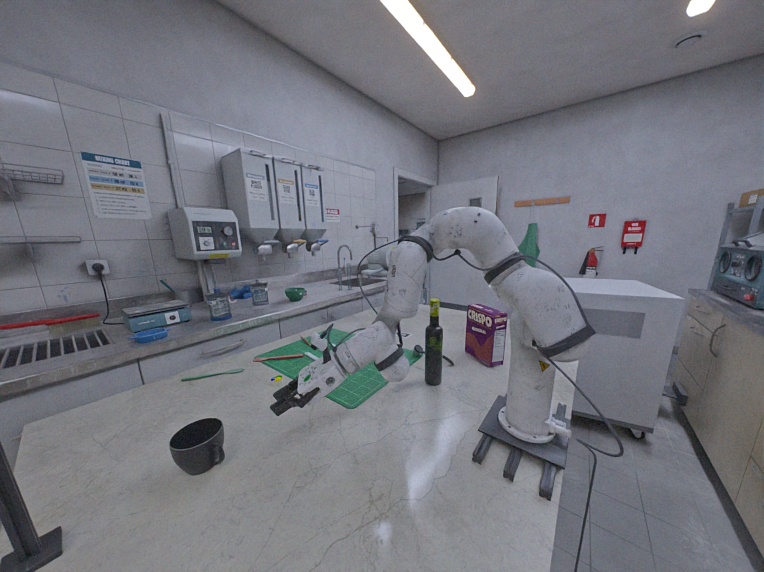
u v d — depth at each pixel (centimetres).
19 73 105.0
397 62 211.3
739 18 175.2
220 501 49.8
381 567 39.3
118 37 125.4
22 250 110.3
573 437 163.8
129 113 130.7
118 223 131.9
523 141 321.2
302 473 55.4
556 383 86.7
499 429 63.2
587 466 143.1
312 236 194.3
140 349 95.7
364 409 75.7
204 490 52.1
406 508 47.8
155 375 102.0
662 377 145.4
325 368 57.2
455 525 44.8
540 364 56.8
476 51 200.8
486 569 38.8
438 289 408.8
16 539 39.2
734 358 125.1
